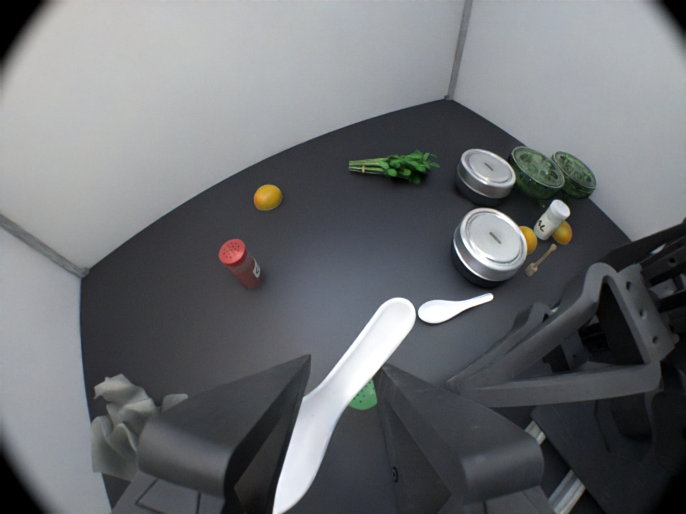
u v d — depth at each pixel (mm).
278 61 495
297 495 88
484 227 453
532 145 736
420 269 504
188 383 384
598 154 530
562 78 502
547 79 544
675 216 383
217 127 537
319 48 521
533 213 583
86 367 373
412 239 542
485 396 79
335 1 430
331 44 527
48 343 306
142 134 419
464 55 738
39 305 319
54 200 348
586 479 232
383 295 477
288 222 572
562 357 105
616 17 289
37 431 200
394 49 628
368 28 532
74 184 366
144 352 408
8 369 202
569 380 63
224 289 487
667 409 67
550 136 653
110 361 388
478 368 108
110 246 534
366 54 602
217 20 341
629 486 206
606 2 285
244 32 394
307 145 729
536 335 75
